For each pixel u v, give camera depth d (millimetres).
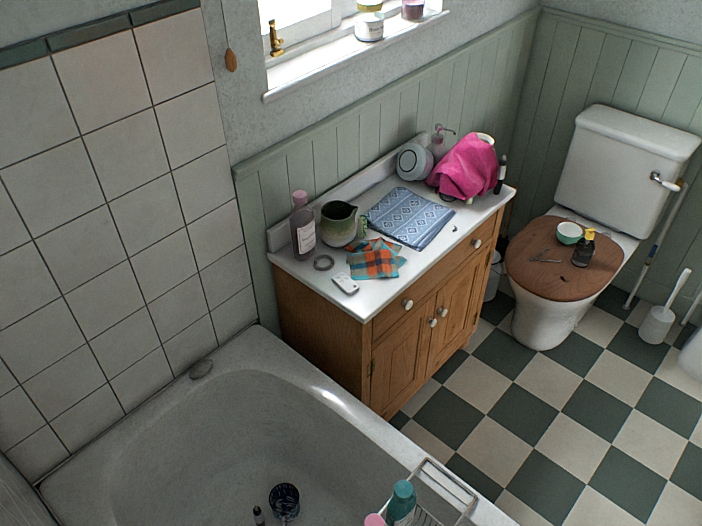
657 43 1925
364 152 1704
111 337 1289
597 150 2085
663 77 1974
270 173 1431
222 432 1666
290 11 1411
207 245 1385
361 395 1647
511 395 2140
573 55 2150
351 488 1634
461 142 1669
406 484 1150
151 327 1372
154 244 1257
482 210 1690
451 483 1309
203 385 1530
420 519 1433
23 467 1272
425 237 1587
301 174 1526
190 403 1519
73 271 1130
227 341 1625
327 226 1512
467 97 2035
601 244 2094
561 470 1919
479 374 2212
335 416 1475
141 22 992
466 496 1286
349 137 1612
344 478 1636
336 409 1464
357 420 1438
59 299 1136
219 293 1505
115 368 1345
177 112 1140
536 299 1984
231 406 1638
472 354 2284
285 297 1653
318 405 1505
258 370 1562
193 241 1343
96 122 1020
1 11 837
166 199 1223
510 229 2815
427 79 1778
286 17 1410
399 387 1877
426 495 1345
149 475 1497
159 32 1031
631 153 2002
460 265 1760
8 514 693
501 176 1694
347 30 1548
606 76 2106
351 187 1688
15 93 896
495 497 1852
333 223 1496
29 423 1227
